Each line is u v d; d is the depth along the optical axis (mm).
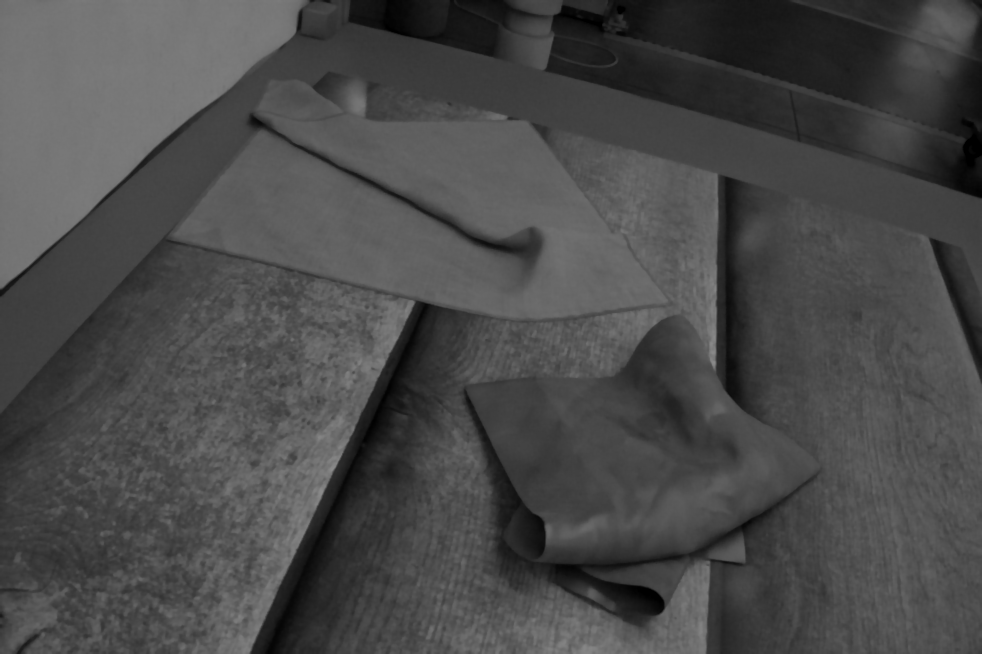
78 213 734
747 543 591
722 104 3640
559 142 1007
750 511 580
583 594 532
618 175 970
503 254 806
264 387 625
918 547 613
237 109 943
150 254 717
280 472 568
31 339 620
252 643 470
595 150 1008
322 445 593
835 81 4176
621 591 541
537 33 1527
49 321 638
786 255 904
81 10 651
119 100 754
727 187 999
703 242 892
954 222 1060
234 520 532
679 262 853
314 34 1127
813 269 892
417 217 829
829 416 712
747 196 991
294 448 586
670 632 525
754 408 703
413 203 840
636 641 516
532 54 1541
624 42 4003
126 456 553
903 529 625
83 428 563
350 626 491
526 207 878
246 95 972
